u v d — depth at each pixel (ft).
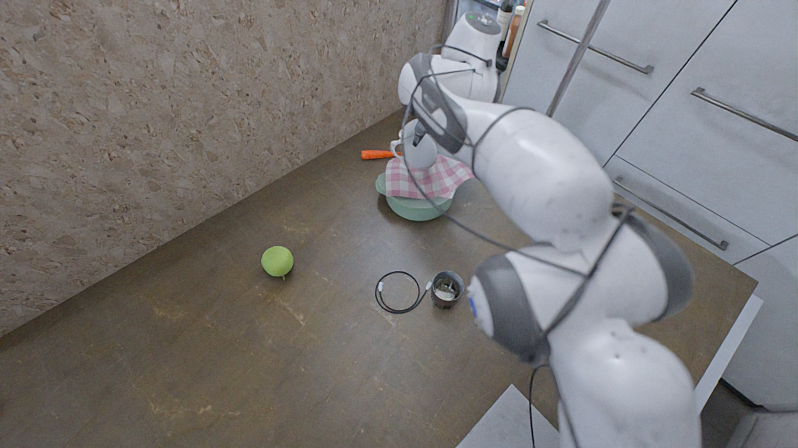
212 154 3.005
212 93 2.651
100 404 2.509
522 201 1.023
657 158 3.640
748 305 2.843
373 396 2.502
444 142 1.390
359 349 2.695
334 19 2.932
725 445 4.454
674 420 0.782
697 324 2.752
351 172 3.784
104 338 2.787
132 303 2.955
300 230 3.355
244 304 2.929
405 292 2.961
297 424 2.411
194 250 3.249
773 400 4.179
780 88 2.619
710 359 2.599
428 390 2.518
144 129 2.492
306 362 2.648
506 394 2.467
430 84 1.507
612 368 0.854
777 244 3.236
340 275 3.067
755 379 4.211
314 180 3.728
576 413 0.927
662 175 3.699
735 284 2.940
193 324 2.838
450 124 1.331
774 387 4.070
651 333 2.719
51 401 2.528
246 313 2.883
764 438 4.140
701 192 3.485
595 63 3.591
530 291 0.985
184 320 2.859
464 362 2.624
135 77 2.243
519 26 4.034
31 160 2.164
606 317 0.963
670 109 3.284
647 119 3.498
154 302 2.956
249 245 3.268
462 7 5.911
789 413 4.145
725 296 2.881
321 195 3.604
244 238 3.315
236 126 2.981
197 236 3.340
